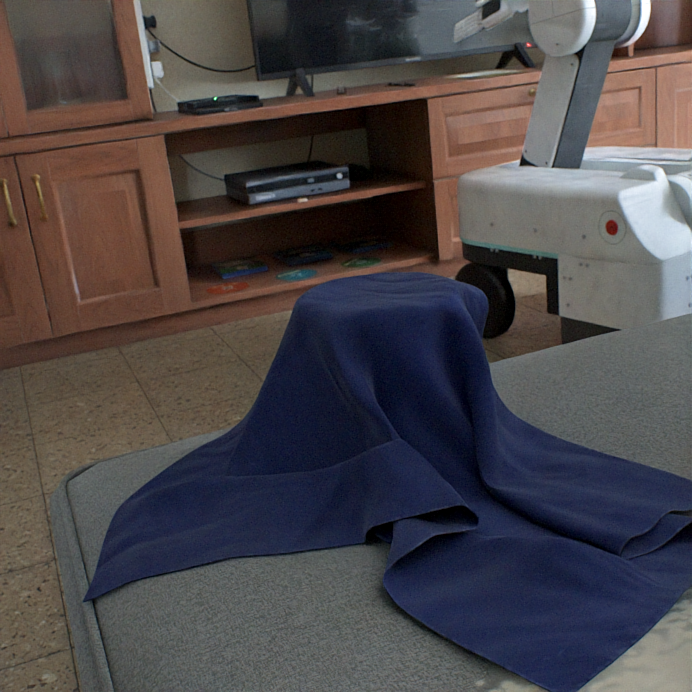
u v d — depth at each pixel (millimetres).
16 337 2315
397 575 462
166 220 2375
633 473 575
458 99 2583
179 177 2858
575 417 652
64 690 1126
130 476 636
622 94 2779
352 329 567
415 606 436
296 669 404
